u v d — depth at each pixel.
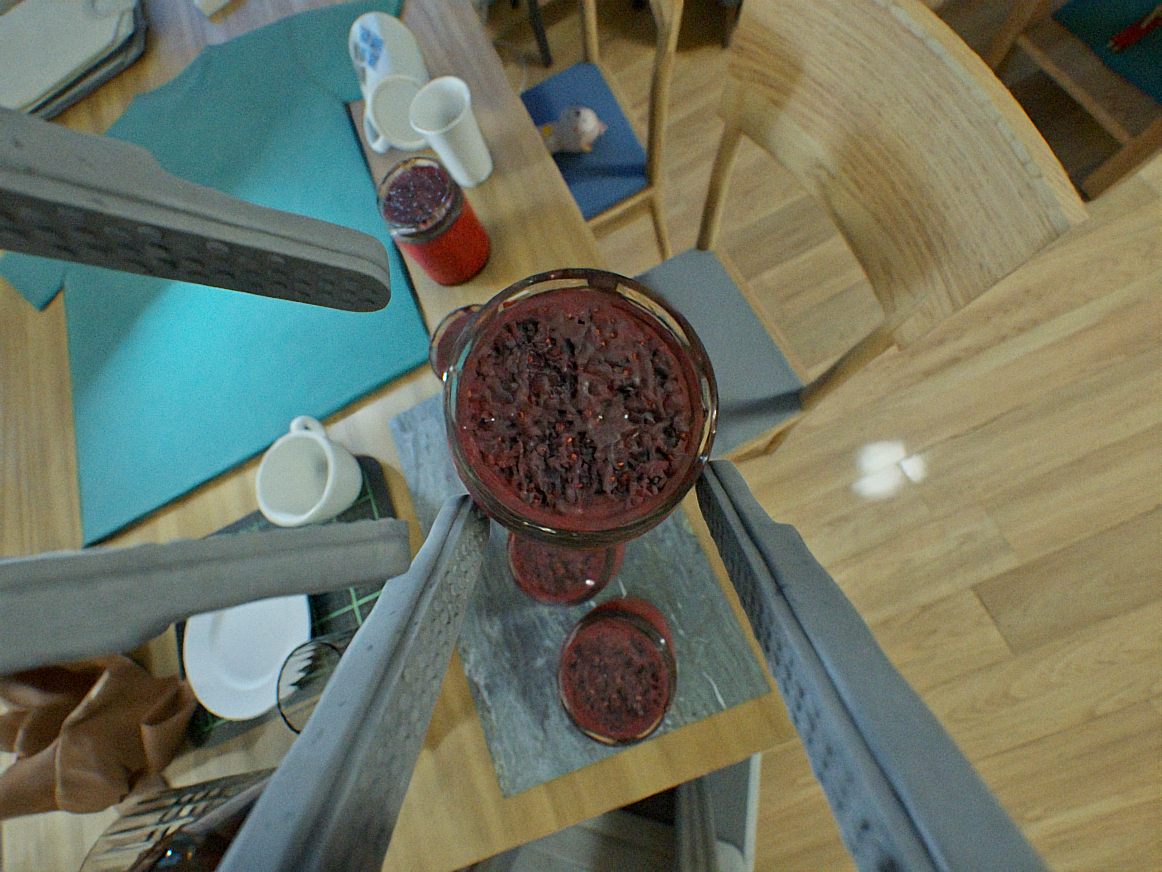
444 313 0.446
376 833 0.061
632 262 1.249
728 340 0.672
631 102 1.361
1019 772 0.841
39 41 0.690
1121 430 0.913
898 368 1.035
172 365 0.514
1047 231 0.283
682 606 0.338
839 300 1.097
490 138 0.479
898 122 0.361
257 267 0.077
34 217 0.060
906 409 1.013
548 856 0.656
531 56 1.494
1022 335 0.990
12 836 0.437
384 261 0.088
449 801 0.350
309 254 0.078
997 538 0.924
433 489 0.407
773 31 0.416
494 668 0.361
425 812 0.352
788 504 1.029
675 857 0.625
